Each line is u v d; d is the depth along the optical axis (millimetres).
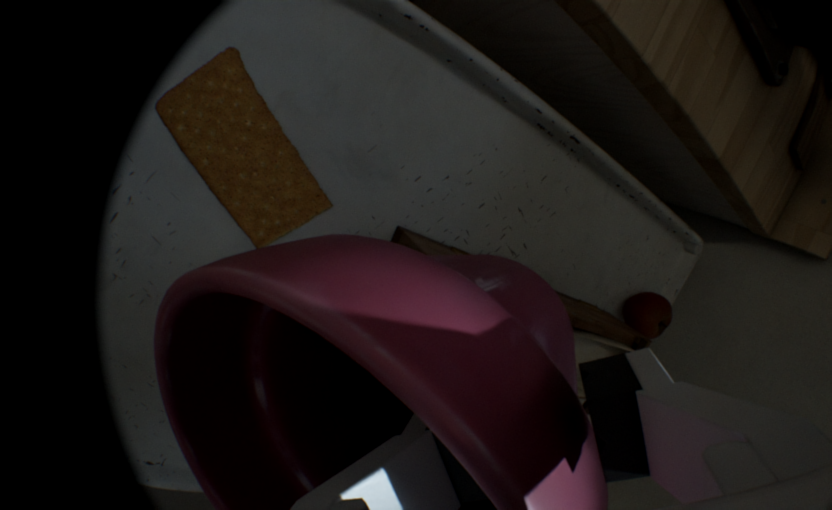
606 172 383
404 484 57
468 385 54
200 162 207
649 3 234
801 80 385
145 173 194
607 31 242
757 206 450
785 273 508
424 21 222
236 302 98
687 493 51
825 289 460
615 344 387
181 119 190
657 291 558
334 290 57
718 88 311
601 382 62
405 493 57
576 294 460
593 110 421
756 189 429
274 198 241
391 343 52
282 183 240
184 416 103
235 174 222
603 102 384
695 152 373
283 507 132
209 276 61
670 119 330
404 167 283
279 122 225
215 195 223
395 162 278
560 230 397
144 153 188
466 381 55
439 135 285
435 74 262
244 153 219
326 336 52
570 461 64
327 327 51
